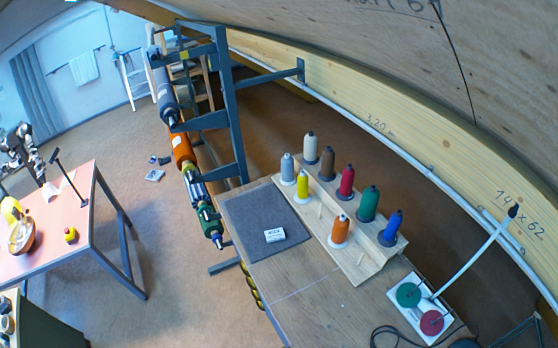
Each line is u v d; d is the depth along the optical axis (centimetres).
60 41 268.6
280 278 70.4
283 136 279.9
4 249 80.8
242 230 84.7
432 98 55.9
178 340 120.3
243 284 152.7
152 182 234.9
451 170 52.6
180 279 155.2
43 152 320.9
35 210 109.7
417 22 25.2
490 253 140.4
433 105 55.2
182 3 140.7
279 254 77.0
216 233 147.3
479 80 26.3
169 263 165.0
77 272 150.8
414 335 50.5
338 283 67.5
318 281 68.7
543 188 29.2
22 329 50.0
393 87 63.5
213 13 137.7
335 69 82.2
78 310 124.2
